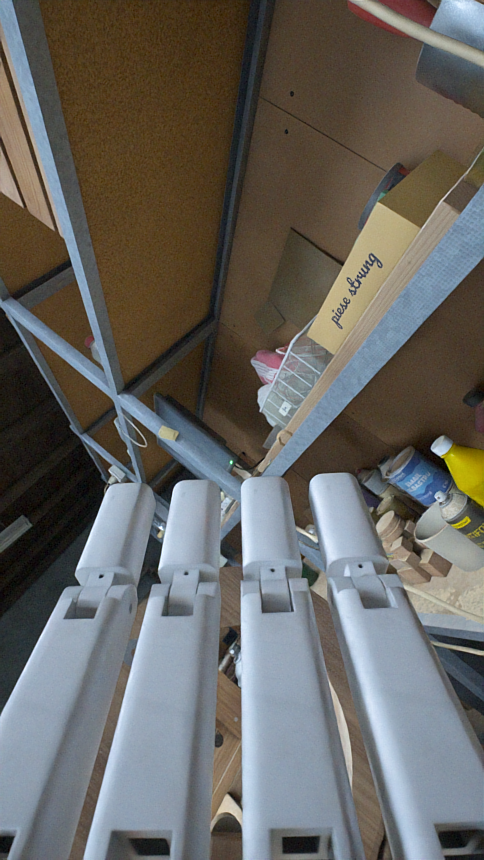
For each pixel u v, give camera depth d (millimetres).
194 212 742
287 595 75
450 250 239
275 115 632
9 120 505
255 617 69
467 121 486
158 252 731
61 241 1069
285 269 848
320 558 872
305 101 589
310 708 55
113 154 505
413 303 281
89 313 694
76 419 1775
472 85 282
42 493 4172
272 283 905
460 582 736
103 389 1009
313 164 651
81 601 77
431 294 268
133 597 82
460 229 227
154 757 50
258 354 1028
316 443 1309
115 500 99
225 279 1001
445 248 240
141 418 975
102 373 983
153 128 531
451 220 286
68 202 487
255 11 537
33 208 638
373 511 1068
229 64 566
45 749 52
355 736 236
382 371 889
